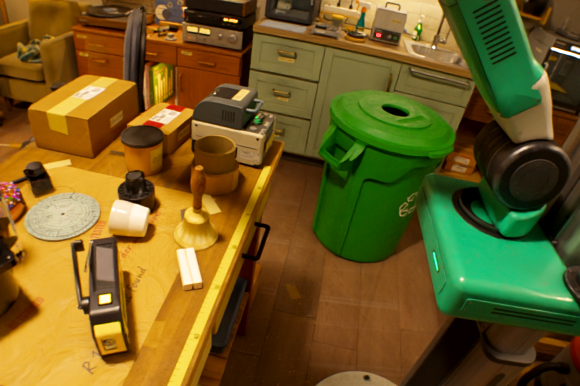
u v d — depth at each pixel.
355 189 1.659
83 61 2.485
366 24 2.461
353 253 1.887
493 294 0.482
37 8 2.486
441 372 0.872
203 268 0.647
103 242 0.551
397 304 1.745
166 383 0.477
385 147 1.476
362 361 1.481
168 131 0.887
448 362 0.850
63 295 0.554
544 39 2.066
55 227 0.655
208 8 2.204
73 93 0.881
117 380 0.467
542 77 0.440
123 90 0.930
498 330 0.692
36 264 0.591
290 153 2.591
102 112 0.846
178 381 0.481
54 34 2.550
